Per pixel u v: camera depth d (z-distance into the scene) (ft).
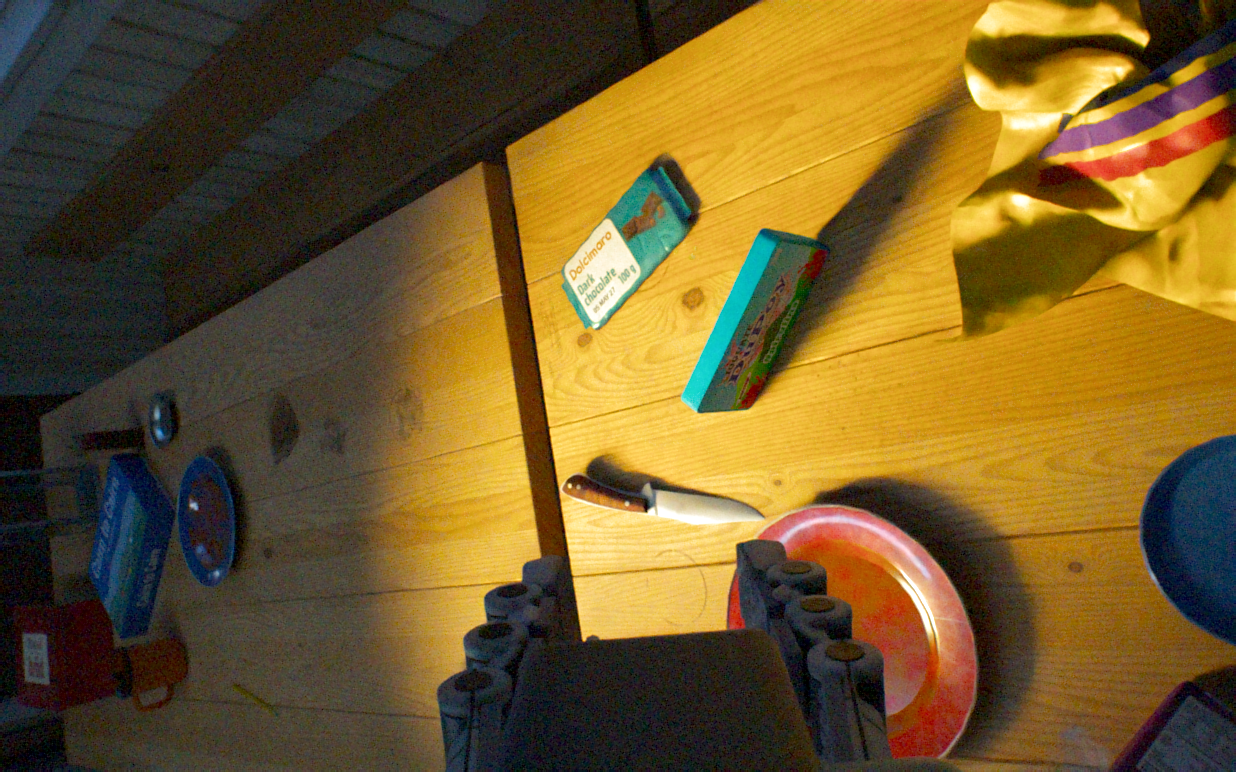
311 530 4.013
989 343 2.016
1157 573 1.766
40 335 9.232
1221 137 1.480
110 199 6.022
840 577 2.256
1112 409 1.851
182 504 4.793
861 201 2.218
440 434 3.368
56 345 9.762
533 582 0.760
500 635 0.648
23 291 7.800
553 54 4.344
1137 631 1.827
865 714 0.536
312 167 5.858
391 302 3.568
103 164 5.678
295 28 4.392
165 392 5.064
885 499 2.188
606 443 2.803
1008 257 1.866
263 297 4.276
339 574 3.862
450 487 3.333
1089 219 1.807
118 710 5.620
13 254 6.933
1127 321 1.831
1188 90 1.488
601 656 0.347
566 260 2.908
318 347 3.946
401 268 3.519
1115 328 1.845
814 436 2.316
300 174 5.962
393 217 3.550
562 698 0.316
